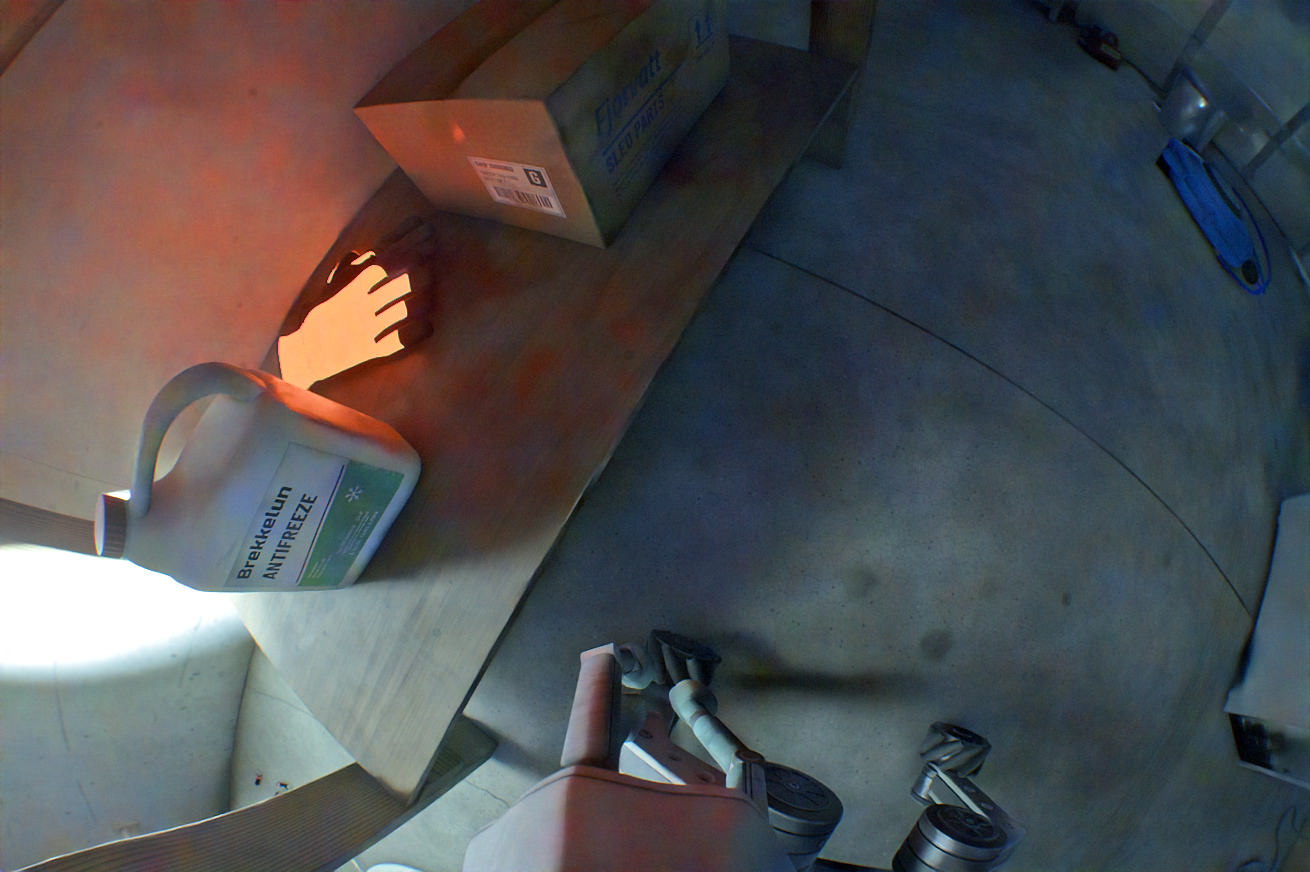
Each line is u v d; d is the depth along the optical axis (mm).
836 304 656
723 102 485
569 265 461
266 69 274
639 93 353
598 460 413
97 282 212
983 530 557
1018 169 654
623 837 70
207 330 423
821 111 461
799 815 239
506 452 429
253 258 441
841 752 529
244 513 254
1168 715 388
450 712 387
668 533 629
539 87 270
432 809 592
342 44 342
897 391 616
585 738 109
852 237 675
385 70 433
